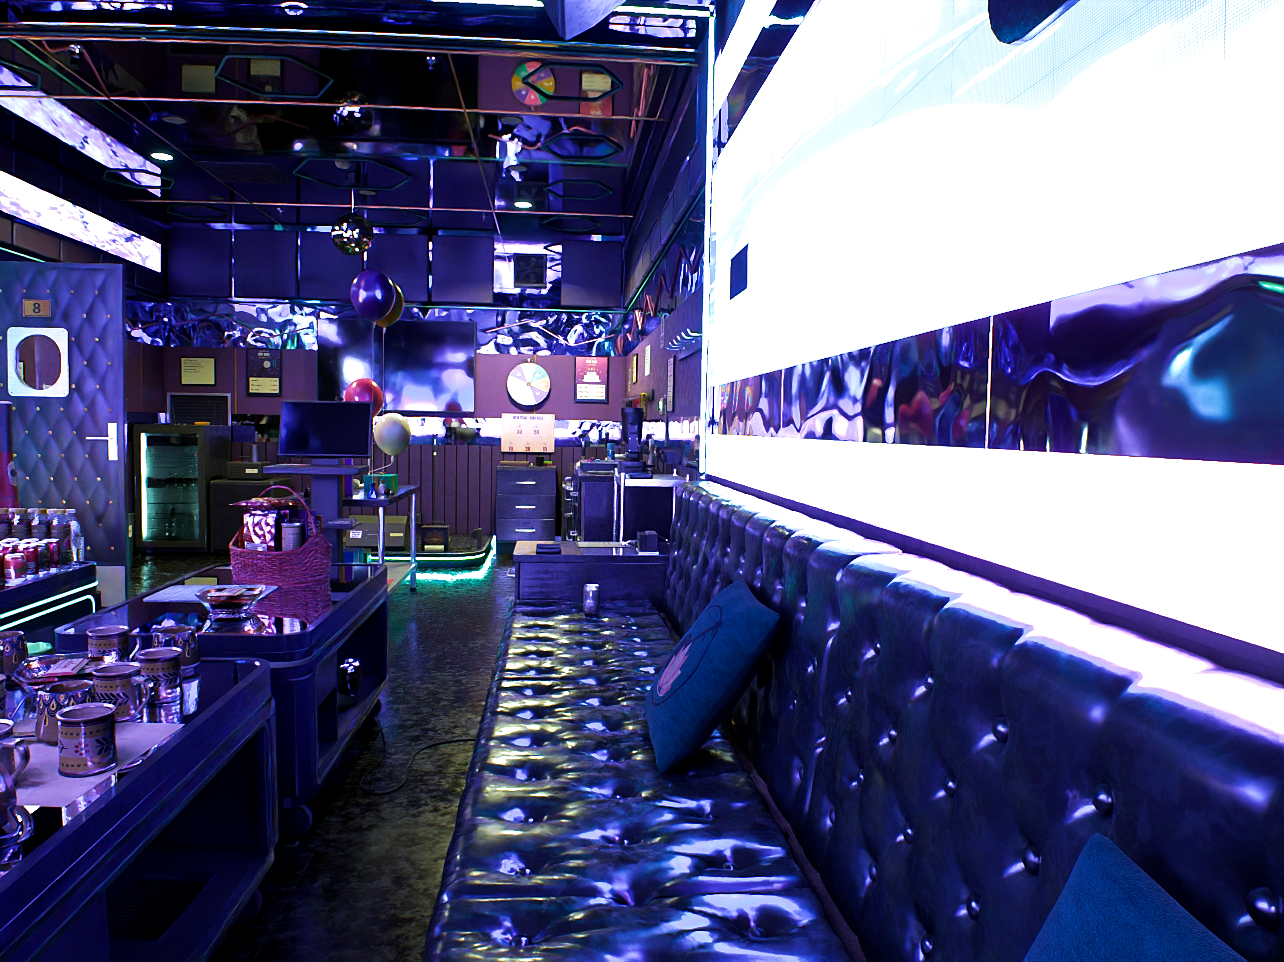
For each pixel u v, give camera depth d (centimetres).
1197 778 68.1
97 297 508.9
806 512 232.8
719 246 361.7
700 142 388.5
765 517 227.0
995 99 132.7
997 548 131.4
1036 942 71.1
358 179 613.9
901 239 169.7
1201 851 67.0
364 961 185.4
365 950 189.4
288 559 300.7
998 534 131.2
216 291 785.3
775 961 120.0
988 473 134.5
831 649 158.2
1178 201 92.6
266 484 744.5
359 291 475.3
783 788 177.5
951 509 147.1
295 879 218.5
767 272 278.6
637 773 186.2
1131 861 69.3
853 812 139.4
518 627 321.9
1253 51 81.7
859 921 133.0
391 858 231.1
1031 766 91.1
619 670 264.9
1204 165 88.6
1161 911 62.5
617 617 339.3
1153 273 96.7
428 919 202.5
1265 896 61.8
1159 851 71.1
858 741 140.4
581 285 815.0
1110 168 104.4
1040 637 97.4
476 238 803.4
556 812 168.1
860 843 136.1
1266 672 80.2
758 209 291.9
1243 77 83.1
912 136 164.5
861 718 139.6
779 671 189.6
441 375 804.9
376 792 272.9
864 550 162.7
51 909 109.3
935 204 154.3
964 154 143.1
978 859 99.6
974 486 139.0
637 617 348.1
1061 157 114.9
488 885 138.5
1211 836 66.2
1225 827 65.0
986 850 98.3
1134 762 75.7
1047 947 68.7
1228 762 65.9
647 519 481.4
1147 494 97.5
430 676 401.5
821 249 221.6
